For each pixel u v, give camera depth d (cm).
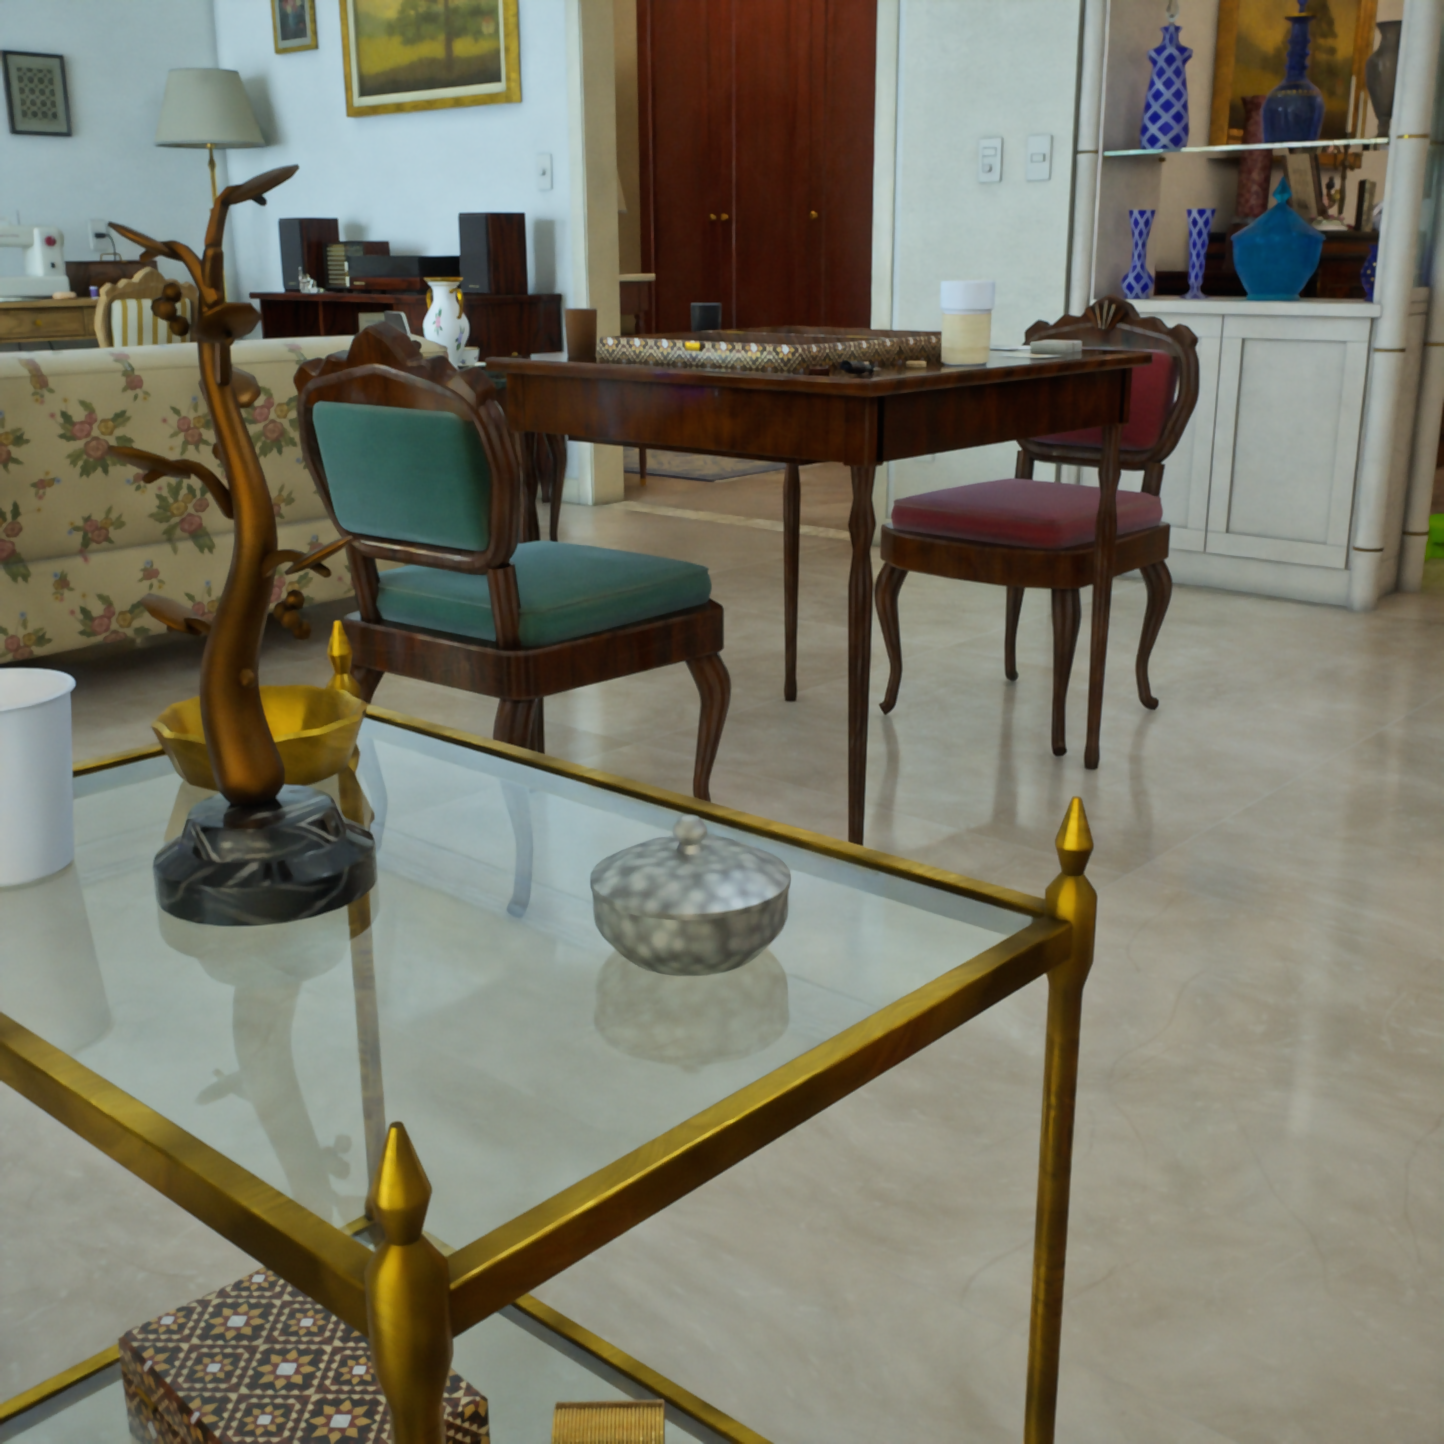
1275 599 435.1
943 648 383.8
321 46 651.2
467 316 560.1
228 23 689.1
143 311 586.9
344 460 224.4
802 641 391.4
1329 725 320.4
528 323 580.7
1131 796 279.6
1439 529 489.2
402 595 234.5
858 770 238.5
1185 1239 154.7
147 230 690.1
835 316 710.7
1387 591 440.7
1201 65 576.1
